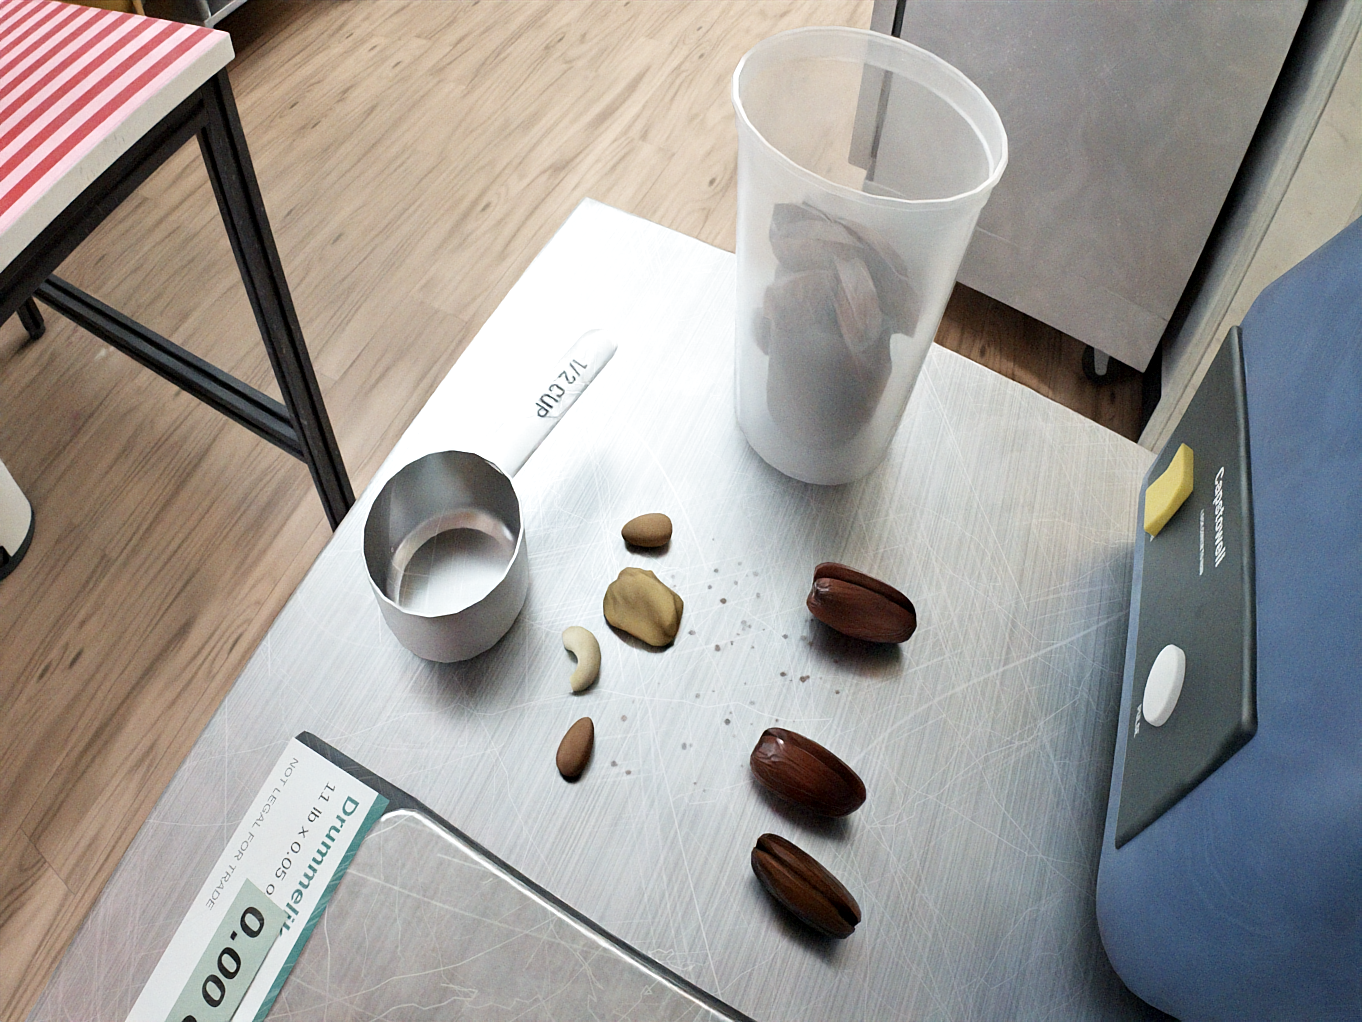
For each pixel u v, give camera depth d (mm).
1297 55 1128
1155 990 231
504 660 336
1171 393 1466
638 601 342
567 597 353
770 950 278
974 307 1828
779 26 2542
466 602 349
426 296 1804
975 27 1331
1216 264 1384
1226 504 242
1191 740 219
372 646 338
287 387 1190
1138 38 1185
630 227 486
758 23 2548
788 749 294
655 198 2003
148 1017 229
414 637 317
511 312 445
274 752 311
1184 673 239
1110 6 1180
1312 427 210
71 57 840
